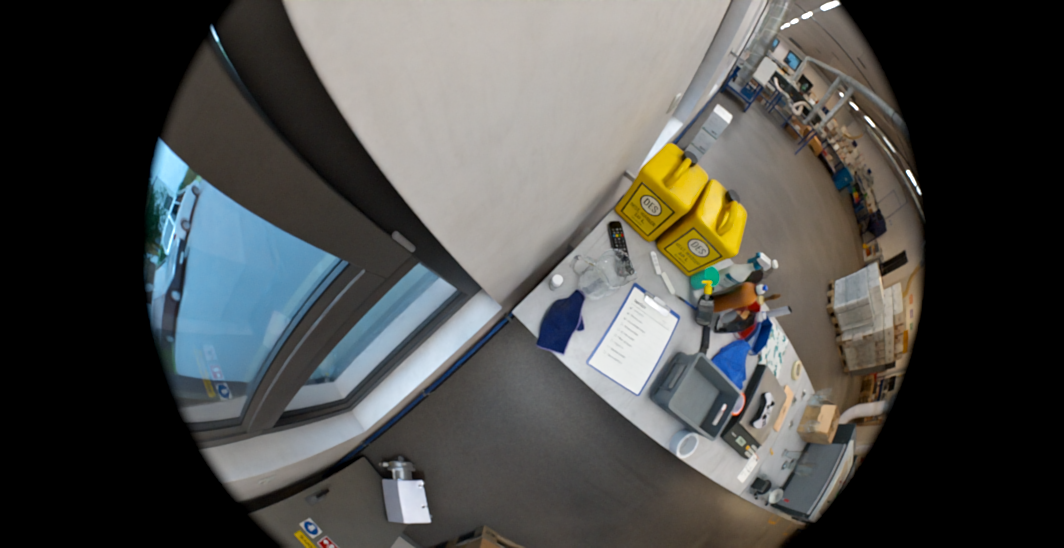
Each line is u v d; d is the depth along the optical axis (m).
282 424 0.303
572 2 0.128
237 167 0.070
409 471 0.915
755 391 0.505
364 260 0.316
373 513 0.514
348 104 0.088
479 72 0.141
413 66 0.102
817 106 1.865
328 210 0.199
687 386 0.581
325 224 0.207
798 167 2.637
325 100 0.138
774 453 0.388
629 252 0.767
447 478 1.001
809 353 1.274
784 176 2.367
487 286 0.590
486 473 1.048
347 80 0.076
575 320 0.648
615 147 0.567
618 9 0.161
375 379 0.794
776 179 2.281
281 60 0.067
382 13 0.060
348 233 0.251
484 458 1.097
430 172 0.184
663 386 0.567
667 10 0.202
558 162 0.375
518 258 0.628
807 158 2.995
